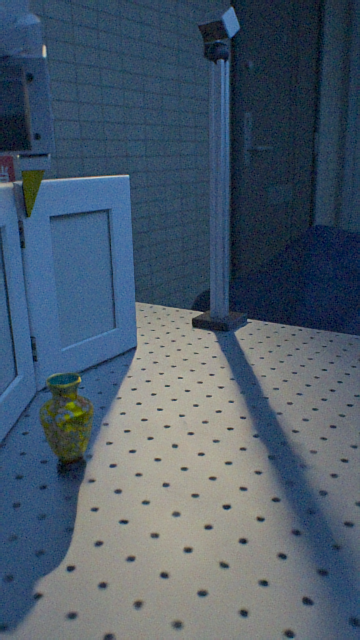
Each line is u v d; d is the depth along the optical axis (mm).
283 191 2668
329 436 464
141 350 685
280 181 2644
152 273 1932
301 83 2678
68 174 1543
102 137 1632
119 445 459
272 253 2688
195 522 359
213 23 660
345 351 662
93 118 1590
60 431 389
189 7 1884
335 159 3239
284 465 423
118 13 1611
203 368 621
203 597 305
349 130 3162
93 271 618
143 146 1792
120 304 653
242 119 2264
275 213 2650
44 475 418
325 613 285
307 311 1313
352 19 3038
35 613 290
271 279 1546
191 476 411
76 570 320
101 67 1587
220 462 429
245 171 2348
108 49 1599
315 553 329
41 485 405
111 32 1599
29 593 304
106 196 606
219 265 750
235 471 416
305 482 400
